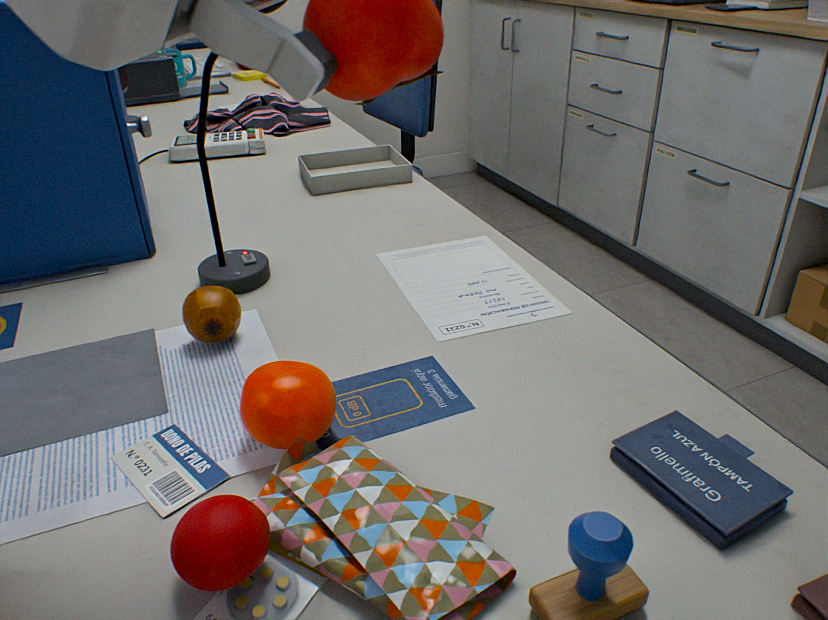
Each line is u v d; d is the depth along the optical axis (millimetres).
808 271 1746
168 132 1330
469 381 557
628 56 2082
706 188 1906
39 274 750
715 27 1746
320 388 467
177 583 387
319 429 465
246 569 363
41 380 572
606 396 534
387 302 681
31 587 385
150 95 1561
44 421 522
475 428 504
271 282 728
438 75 3092
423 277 727
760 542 400
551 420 510
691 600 367
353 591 370
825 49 1476
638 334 614
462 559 374
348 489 413
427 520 394
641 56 2029
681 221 2030
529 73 2625
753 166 1736
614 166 2269
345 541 383
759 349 1894
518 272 732
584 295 683
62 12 191
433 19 244
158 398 545
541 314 650
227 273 707
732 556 392
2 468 475
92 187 729
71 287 732
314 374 474
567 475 457
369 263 764
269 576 383
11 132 672
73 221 738
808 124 1566
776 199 1692
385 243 812
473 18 2938
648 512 425
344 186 979
